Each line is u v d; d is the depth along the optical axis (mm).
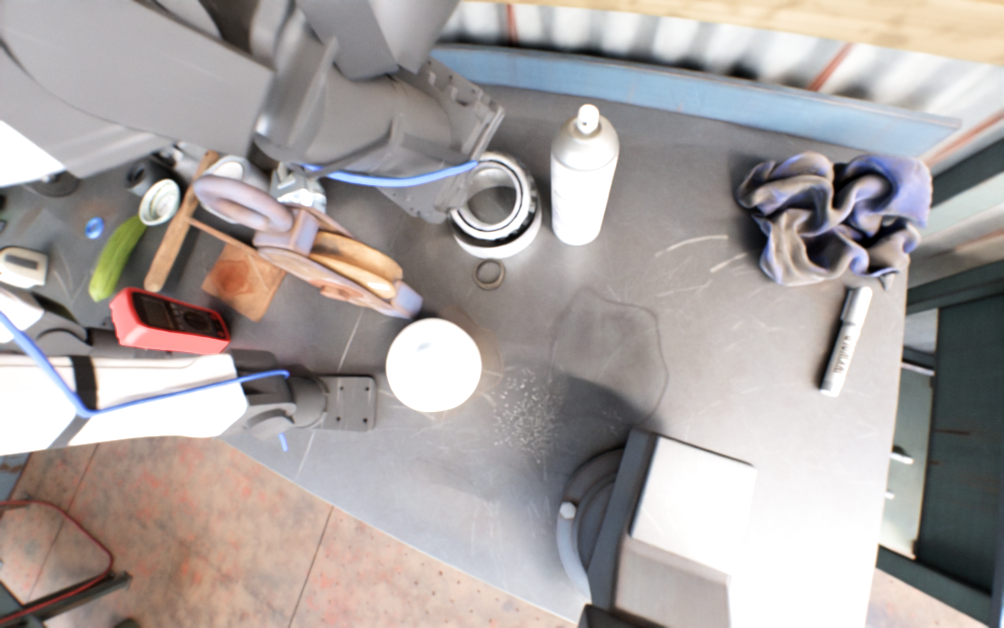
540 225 444
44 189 605
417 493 385
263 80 98
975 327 488
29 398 163
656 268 406
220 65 88
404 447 401
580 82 463
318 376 442
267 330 474
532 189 402
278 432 344
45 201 664
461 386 365
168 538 1353
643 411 369
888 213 338
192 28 80
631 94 453
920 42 207
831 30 221
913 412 885
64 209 643
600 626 194
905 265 330
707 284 391
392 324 443
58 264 601
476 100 204
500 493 371
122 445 1513
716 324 379
